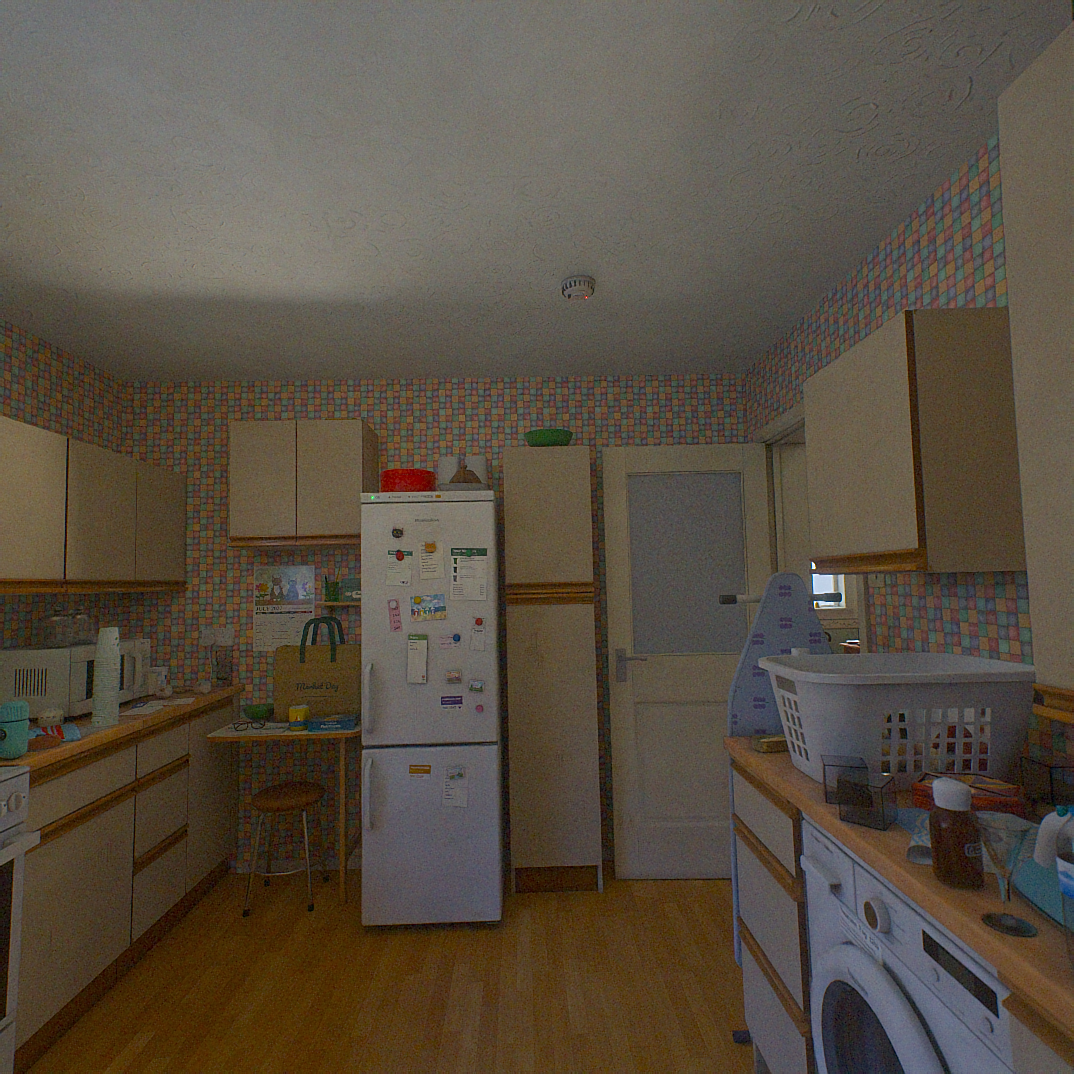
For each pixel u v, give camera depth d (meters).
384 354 2.882
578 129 1.491
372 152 1.554
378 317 2.489
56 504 2.280
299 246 1.968
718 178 1.685
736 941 1.826
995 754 1.333
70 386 2.808
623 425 3.231
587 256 2.062
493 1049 1.859
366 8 1.176
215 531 3.157
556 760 2.771
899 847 1.060
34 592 2.160
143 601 3.128
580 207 1.795
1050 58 0.948
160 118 1.437
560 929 2.480
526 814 2.754
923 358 1.387
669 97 1.402
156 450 3.178
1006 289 1.522
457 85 1.355
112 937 2.139
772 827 1.530
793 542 2.997
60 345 2.718
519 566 2.824
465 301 2.365
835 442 1.703
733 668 2.919
